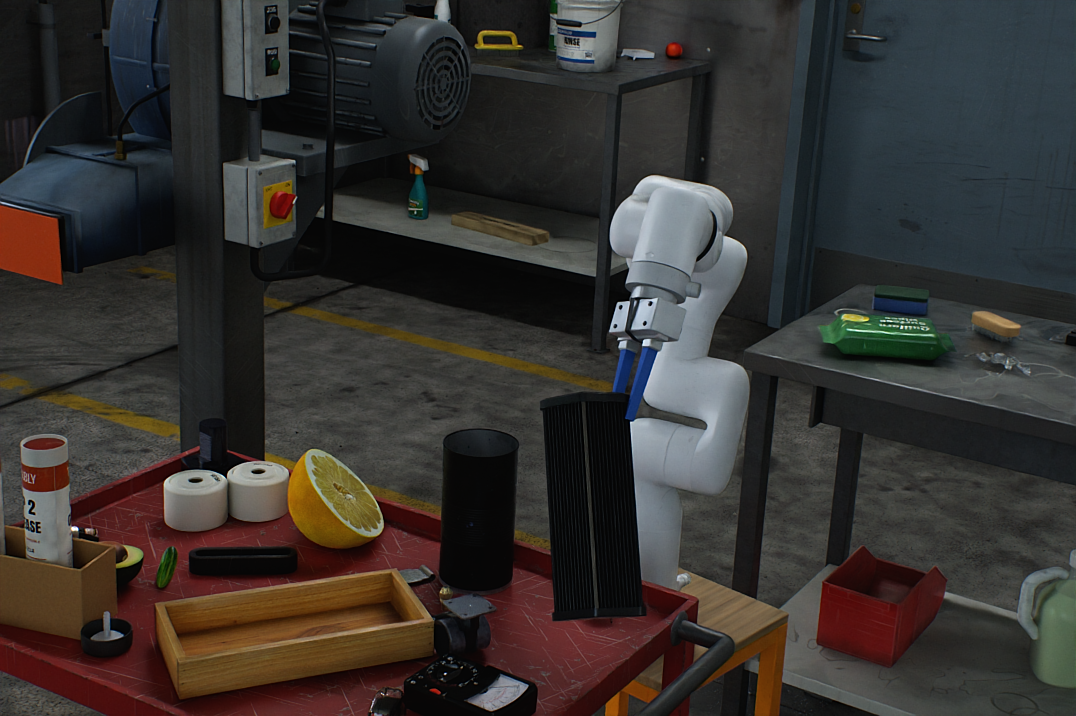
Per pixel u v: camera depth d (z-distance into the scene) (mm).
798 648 2987
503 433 2195
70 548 2045
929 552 4100
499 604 2155
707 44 5658
